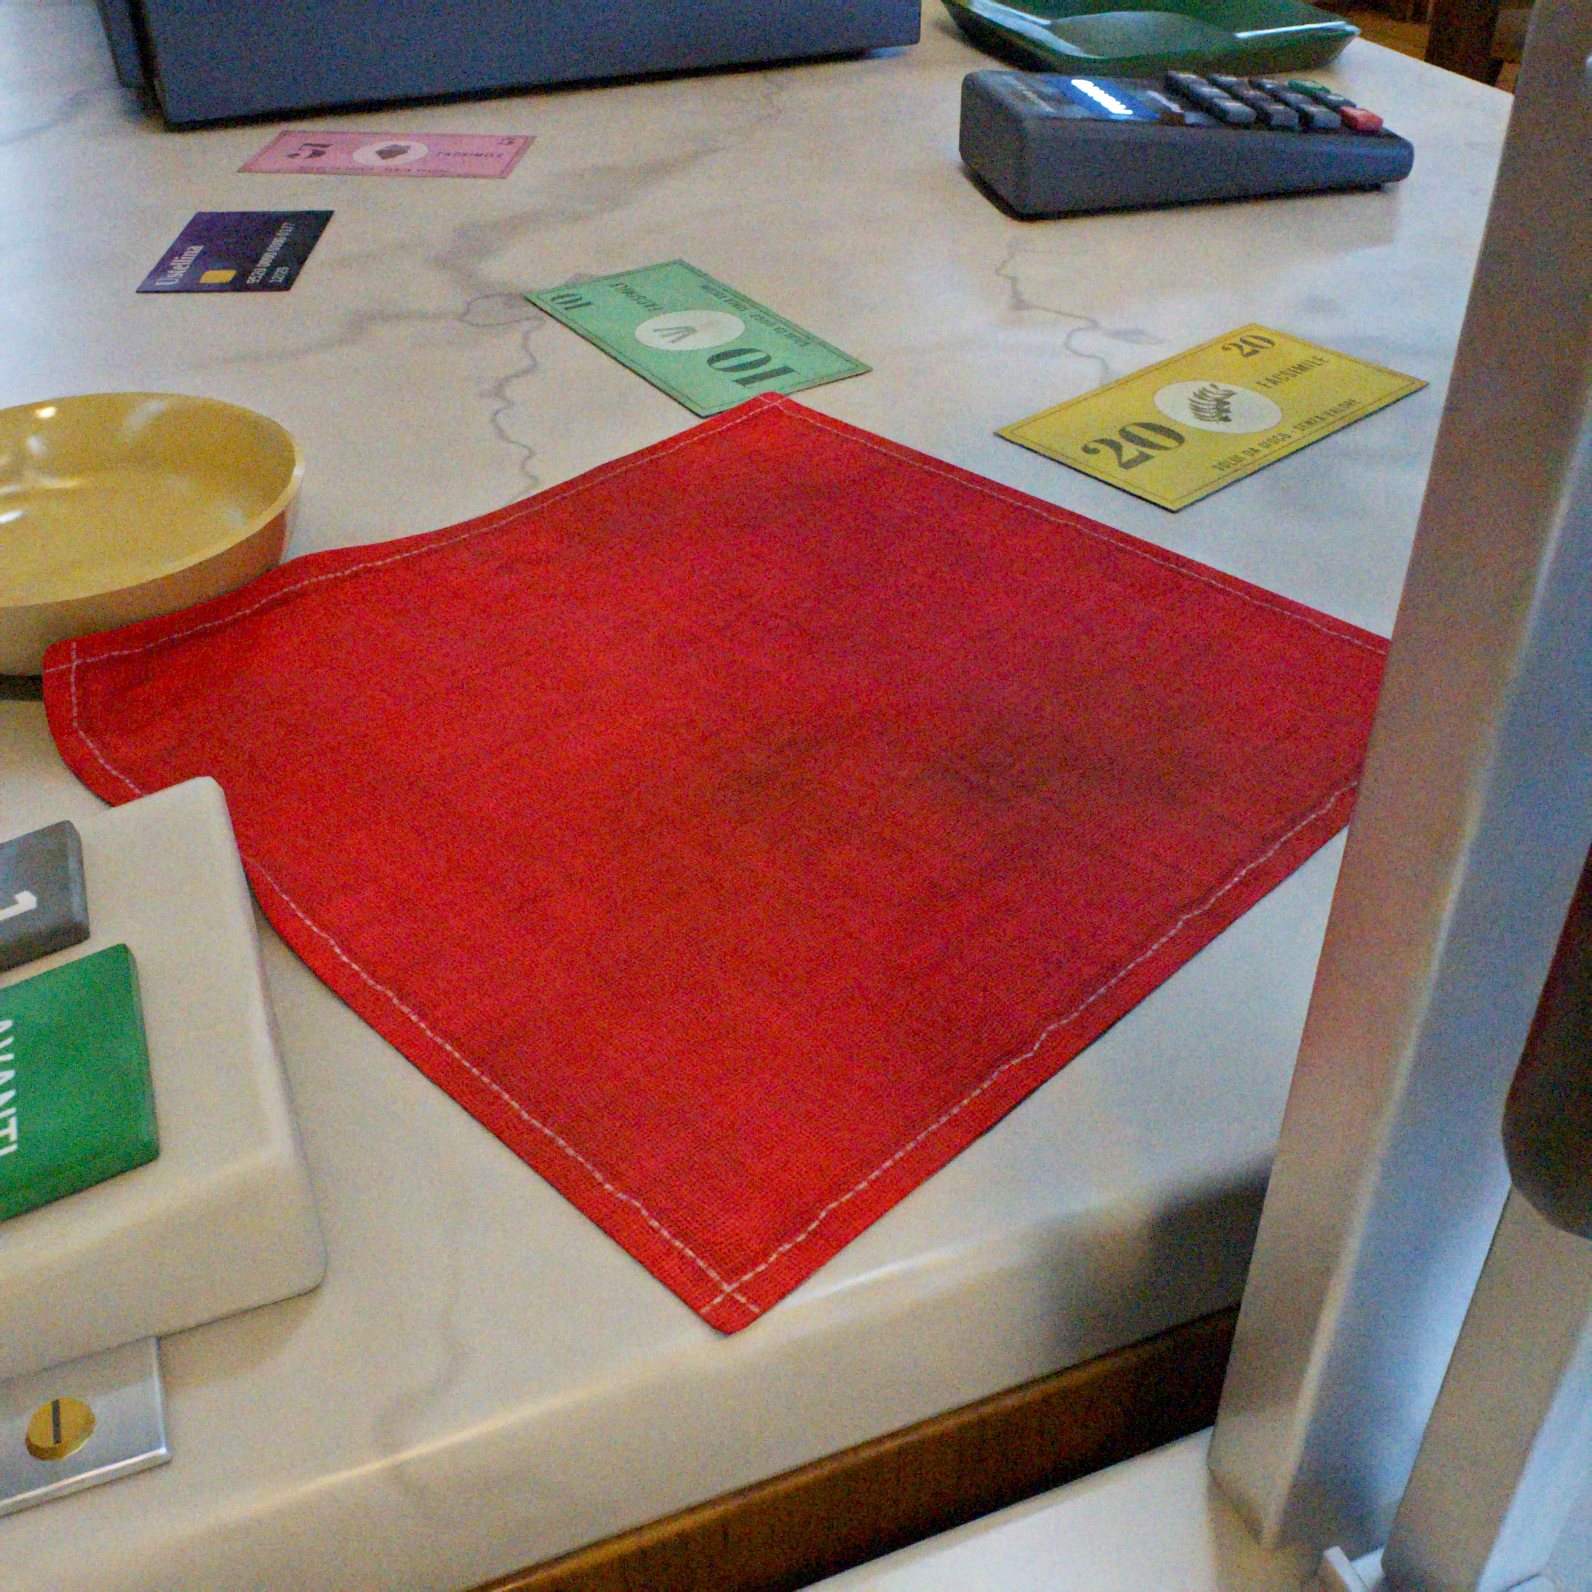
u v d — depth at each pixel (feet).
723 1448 0.886
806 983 1.050
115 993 0.888
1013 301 1.972
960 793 1.206
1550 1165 0.467
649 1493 0.883
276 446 1.417
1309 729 1.269
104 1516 0.776
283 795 1.205
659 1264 0.882
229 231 2.158
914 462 1.628
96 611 1.222
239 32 2.452
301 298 1.983
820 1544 0.976
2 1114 0.834
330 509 1.562
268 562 1.329
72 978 0.902
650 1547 0.911
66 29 3.027
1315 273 2.043
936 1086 0.981
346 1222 0.909
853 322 1.922
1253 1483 0.858
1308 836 1.166
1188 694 1.307
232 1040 0.874
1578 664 0.568
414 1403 0.822
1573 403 0.506
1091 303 1.967
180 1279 0.825
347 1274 0.882
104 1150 0.806
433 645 1.364
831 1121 0.960
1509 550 0.544
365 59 2.534
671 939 1.083
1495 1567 0.764
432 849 1.157
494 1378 0.833
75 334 1.897
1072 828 1.174
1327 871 1.143
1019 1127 0.962
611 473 1.607
